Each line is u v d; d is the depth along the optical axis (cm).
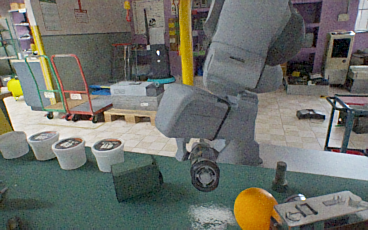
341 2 409.9
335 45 409.5
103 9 451.5
